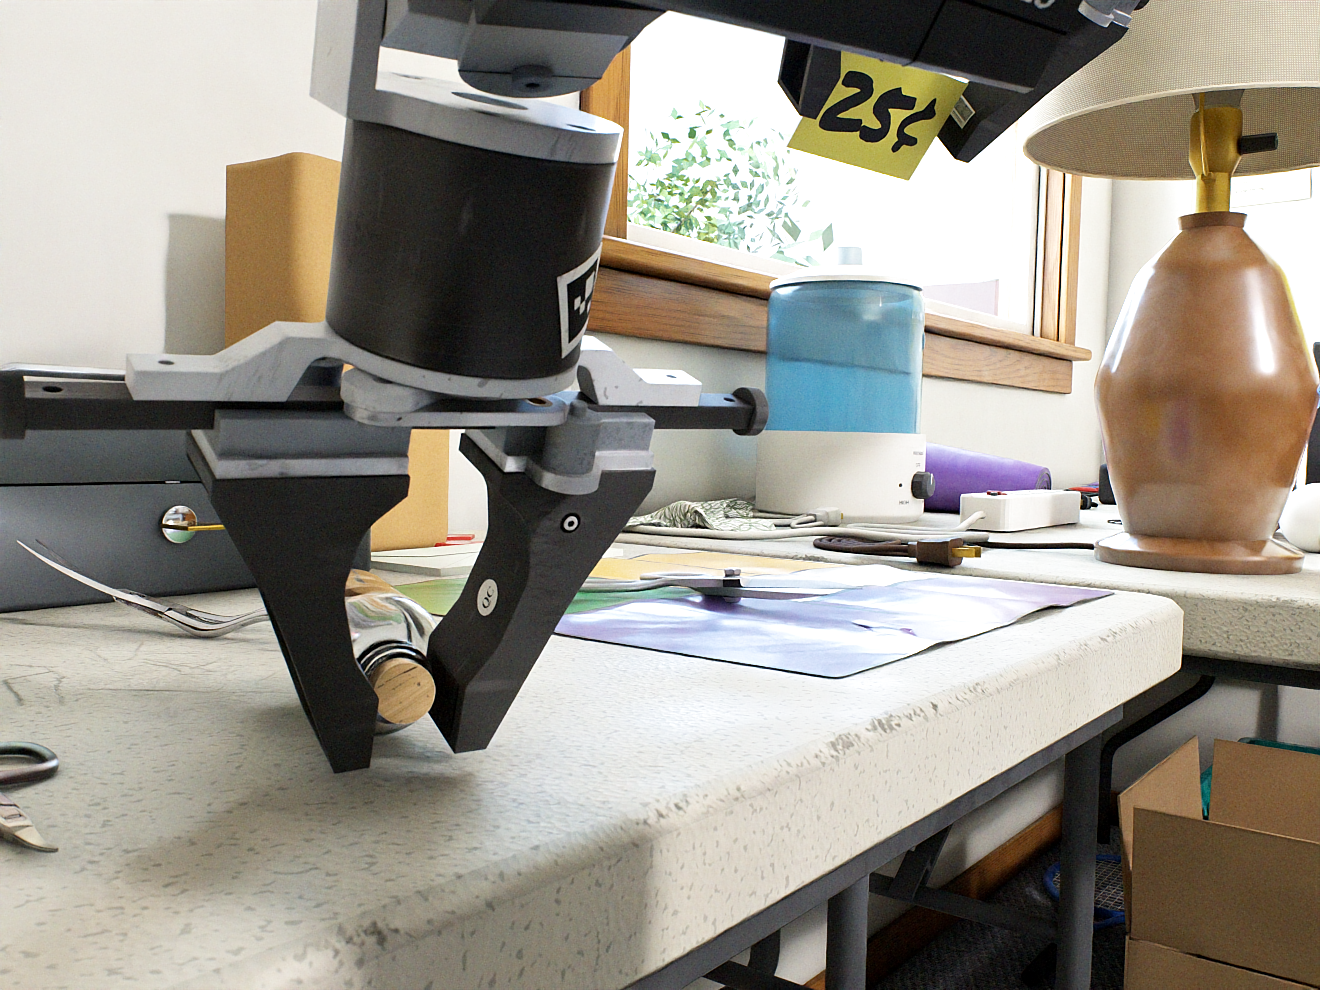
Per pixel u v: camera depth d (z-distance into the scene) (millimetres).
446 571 695
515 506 276
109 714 345
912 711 384
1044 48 198
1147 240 2519
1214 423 807
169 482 581
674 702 379
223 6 860
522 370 244
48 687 378
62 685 382
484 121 219
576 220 237
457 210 225
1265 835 1274
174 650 445
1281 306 817
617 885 257
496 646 292
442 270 230
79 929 199
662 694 390
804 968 1636
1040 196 2323
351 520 256
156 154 825
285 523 248
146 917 204
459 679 295
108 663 418
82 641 459
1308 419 822
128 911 206
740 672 430
